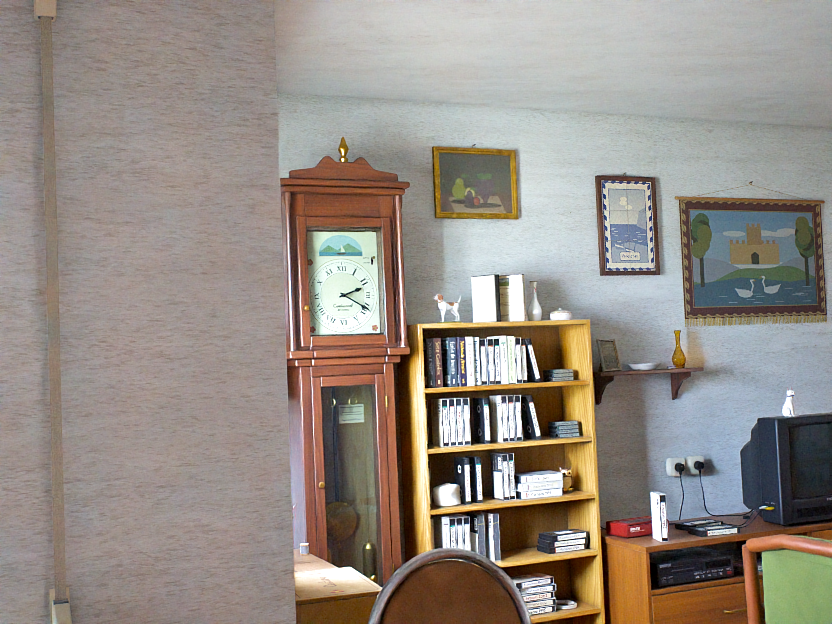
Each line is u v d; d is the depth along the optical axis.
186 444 1.970
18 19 1.899
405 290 4.418
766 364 5.141
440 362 4.232
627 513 4.777
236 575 1.991
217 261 2.014
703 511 4.941
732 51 3.939
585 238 4.780
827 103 4.849
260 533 2.014
